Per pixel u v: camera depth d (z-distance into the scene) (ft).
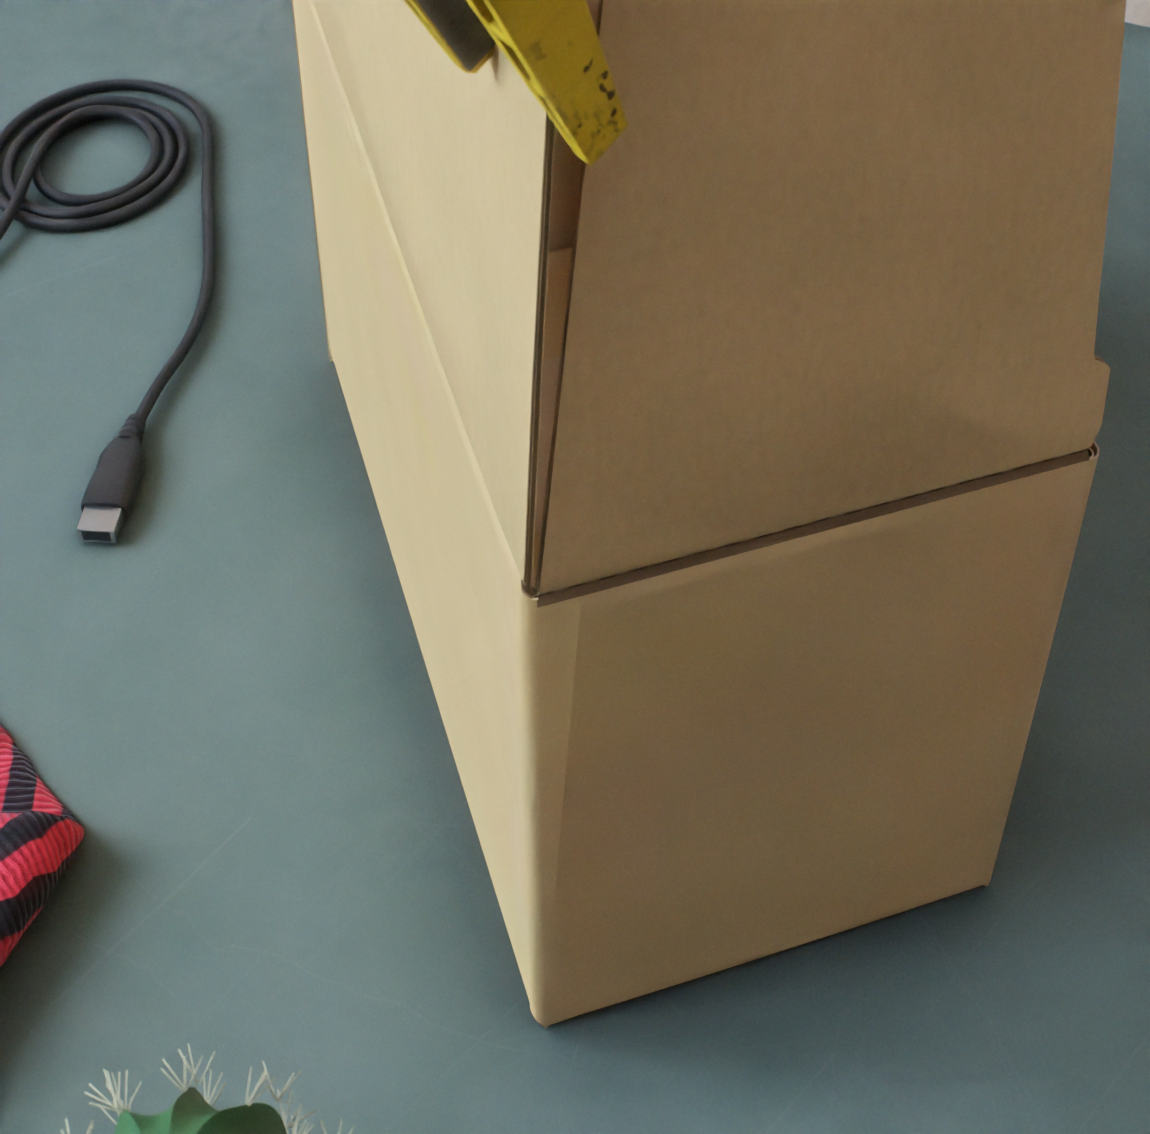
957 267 1.127
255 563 1.827
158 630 1.775
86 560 1.831
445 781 1.666
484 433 1.186
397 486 1.645
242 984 1.538
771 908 1.498
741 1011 1.521
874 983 1.536
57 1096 1.472
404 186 1.302
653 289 1.065
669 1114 1.464
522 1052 1.499
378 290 1.515
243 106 2.300
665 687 1.268
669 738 1.306
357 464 1.911
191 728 1.702
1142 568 1.819
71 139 2.263
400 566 1.741
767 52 1.001
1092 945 1.555
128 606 1.794
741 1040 1.505
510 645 1.235
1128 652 1.753
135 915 1.578
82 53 2.380
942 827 1.502
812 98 1.026
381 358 1.580
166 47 2.385
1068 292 1.167
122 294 2.079
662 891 1.431
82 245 2.134
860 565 1.249
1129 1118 1.455
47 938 1.564
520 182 0.997
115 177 2.214
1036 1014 1.515
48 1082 1.480
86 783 1.664
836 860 1.482
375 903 1.587
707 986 1.536
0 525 1.861
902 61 1.031
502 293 1.075
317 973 1.544
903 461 1.201
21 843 1.551
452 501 1.354
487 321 1.124
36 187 2.194
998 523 1.267
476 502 1.253
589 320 1.064
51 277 2.100
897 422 1.181
